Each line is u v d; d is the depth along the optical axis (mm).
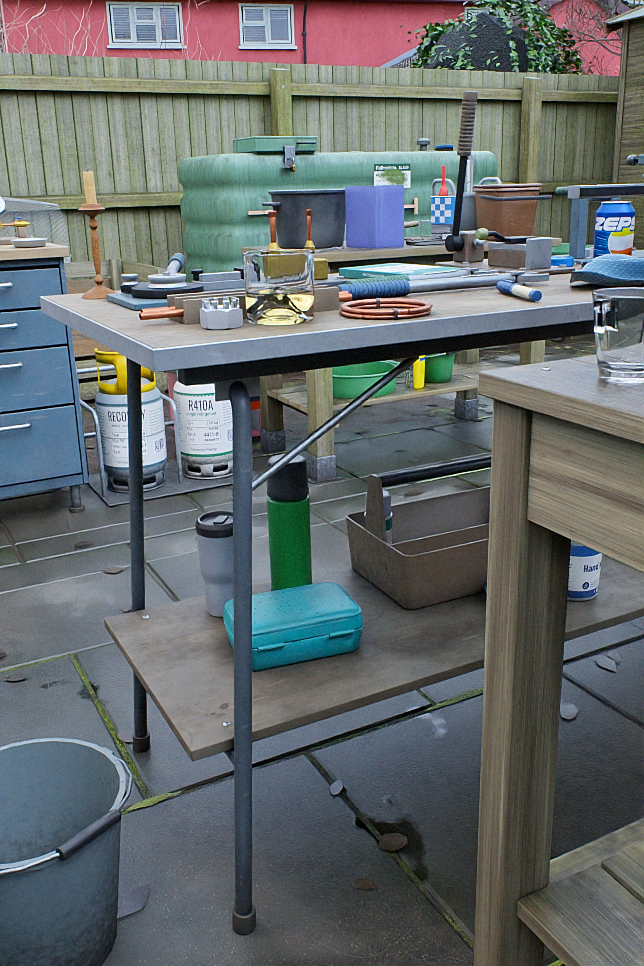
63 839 1358
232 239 4729
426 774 1627
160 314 1119
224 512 1591
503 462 814
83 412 4325
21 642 2141
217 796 1582
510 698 867
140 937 1289
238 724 1205
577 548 1569
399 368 1220
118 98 5241
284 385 4789
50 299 1420
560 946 891
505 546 833
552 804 938
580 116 6821
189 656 1454
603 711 1804
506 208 3332
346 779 1619
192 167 4923
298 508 1575
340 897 1351
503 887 936
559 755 1670
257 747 1717
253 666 1398
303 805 1553
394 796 1571
